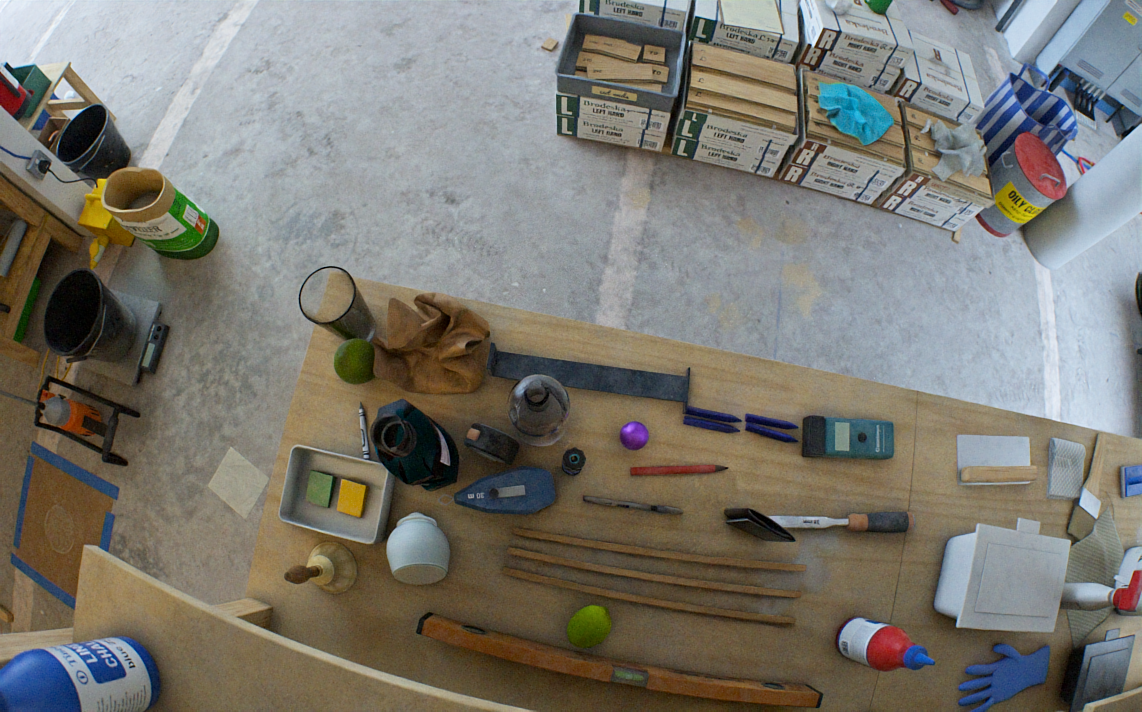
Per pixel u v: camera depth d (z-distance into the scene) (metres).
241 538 1.609
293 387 1.757
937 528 0.803
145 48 2.304
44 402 1.428
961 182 1.614
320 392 0.893
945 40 2.240
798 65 1.839
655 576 0.789
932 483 0.827
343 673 0.359
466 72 2.124
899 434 0.854
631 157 1.989
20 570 1.529
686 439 0.863
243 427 1.718
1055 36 1.922
